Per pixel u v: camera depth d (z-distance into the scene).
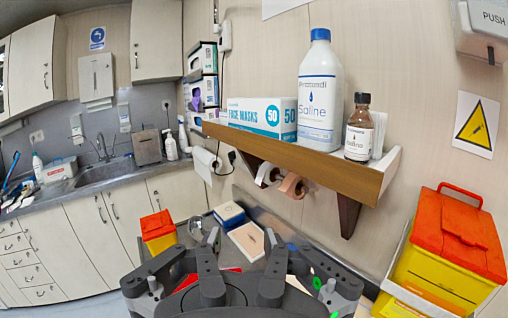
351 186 0.201
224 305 0.065
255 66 0.550
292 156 0.276
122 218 0.924
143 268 0.082
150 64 1.033
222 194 1.019
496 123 0.091
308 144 0.309
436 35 0.148
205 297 0.062
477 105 0.120
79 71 0.833
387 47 0.233
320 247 0.455
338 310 0.066
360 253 0.367
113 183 0.834
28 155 0.707
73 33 0.749
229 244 0.614
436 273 0.110
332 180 0.223
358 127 0.222
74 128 0.932
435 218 0.150
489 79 0.087
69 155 0.998
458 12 0.069
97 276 0.835
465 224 0.114
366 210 0.344
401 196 0.272
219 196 1.068
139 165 1.041
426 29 0.159
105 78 0.987
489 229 0.085
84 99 0.921
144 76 1.033
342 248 0.413
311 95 0.279
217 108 0.804
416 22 0.169
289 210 0.566
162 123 1.481
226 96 0.745
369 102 0.214
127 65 1.153
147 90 1.321
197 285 0.078
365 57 0.276
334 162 0.216
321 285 0.091
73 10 0.654
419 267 0.131
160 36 1.008
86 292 0.771
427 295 0.116
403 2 0.171
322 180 0.237
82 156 1.068
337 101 0.265
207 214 0.776
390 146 0.279
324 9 0.307
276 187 0.598
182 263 0.110
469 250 0.084
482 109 0.112
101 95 1.003
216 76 0.758
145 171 0.991
